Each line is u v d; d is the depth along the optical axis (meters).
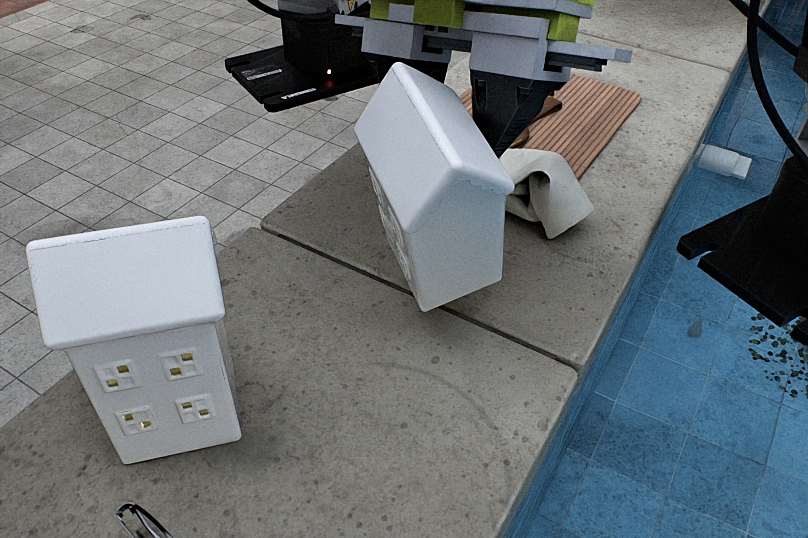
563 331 0.470
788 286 0.495
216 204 1.959
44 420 0.403
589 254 0.534
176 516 0.360
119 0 3.140
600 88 0.742
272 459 0.388
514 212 0.561
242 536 0.353
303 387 0.428
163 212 1.924
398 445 0.397
